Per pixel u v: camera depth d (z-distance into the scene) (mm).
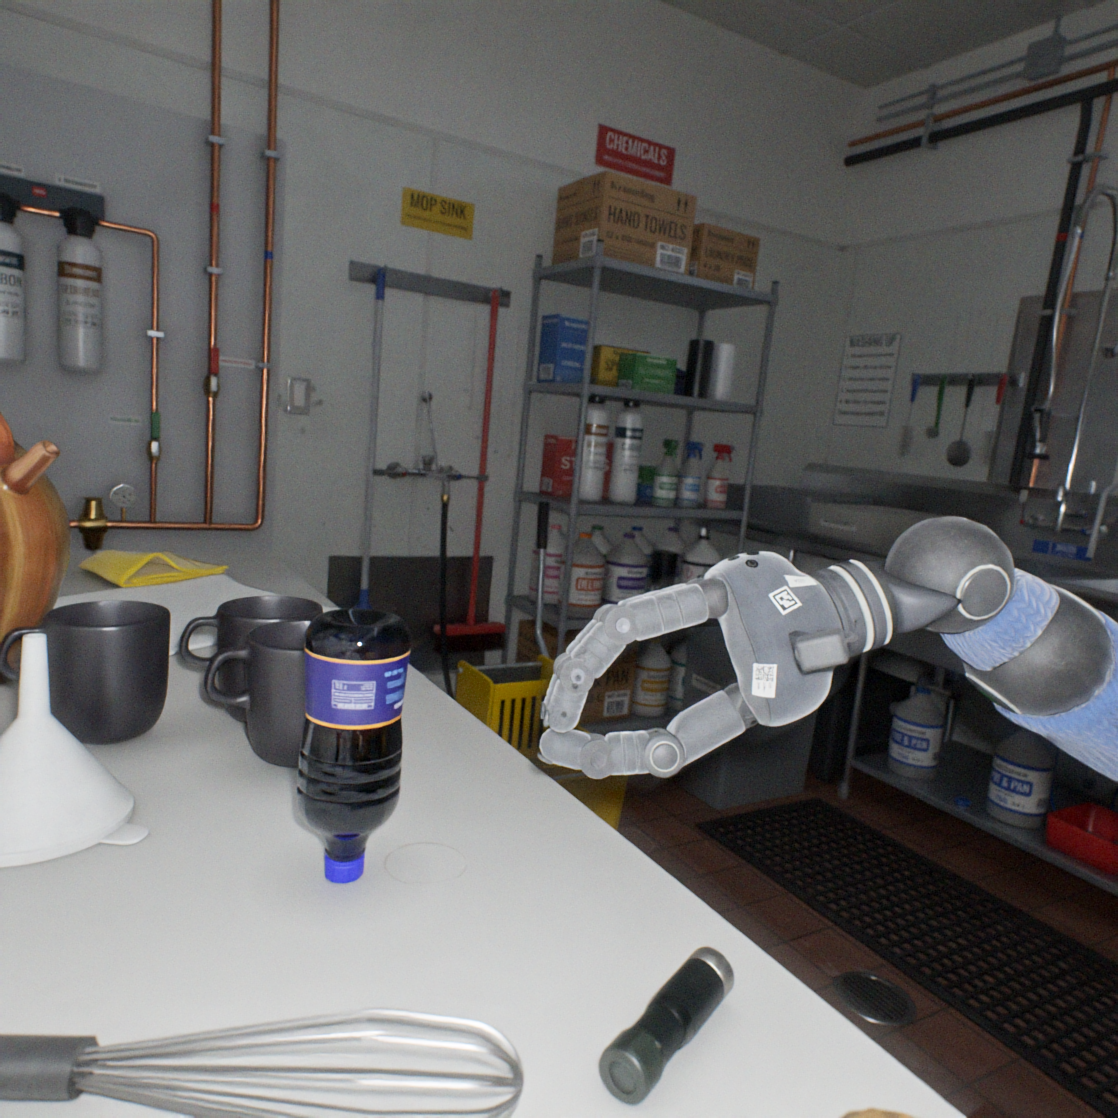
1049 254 3010
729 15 3148
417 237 2785
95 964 429
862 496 3613
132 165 2337
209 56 2397
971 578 516
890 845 2643
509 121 2877
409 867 541
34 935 447
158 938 452
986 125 3147
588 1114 364
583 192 2798
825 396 3850
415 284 2798
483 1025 344
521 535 3196
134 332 2408
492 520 3120
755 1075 395
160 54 2336
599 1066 376
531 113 2912
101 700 653
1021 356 3088
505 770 703
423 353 2865
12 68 2175
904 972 2013
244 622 709
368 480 2783
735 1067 399
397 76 2664
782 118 3472
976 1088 1682
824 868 2449
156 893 491
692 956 440
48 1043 342
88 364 2269
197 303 2476
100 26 2262
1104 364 2854
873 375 3625
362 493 2846
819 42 3293
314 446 2736
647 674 3145
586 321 2972
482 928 485
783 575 524
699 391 3042
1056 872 2603
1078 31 2944
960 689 3048
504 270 2964
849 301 3737
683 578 3225
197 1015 400
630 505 2988
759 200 3489
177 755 675
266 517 2685
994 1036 1829
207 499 2542
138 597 1142
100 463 2424
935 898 2372
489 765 710
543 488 3105
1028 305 3068
